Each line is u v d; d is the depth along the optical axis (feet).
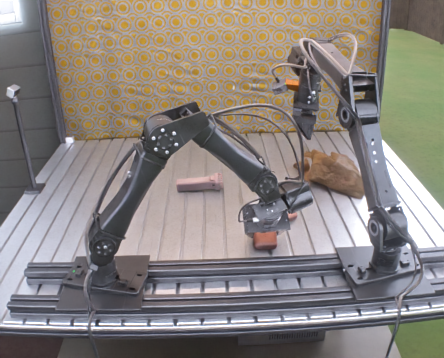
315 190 4.614
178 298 3.028
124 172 5.110
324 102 5.958
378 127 3.121
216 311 3.011
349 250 3.426
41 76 5.998
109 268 3.023
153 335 3.086
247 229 3.591
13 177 6.770
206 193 4.609
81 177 5.013
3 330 3.076
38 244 3.833
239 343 5.480
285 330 3.103
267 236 3.742
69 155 5.591
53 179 4.987
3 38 5.686
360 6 5.286
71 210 4.357
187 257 3.650
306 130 4.093
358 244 3.743
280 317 3.066
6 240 3.904
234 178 4.897
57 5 5.160
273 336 5.438
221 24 5.396
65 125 5.971
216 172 5.038
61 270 3.301
